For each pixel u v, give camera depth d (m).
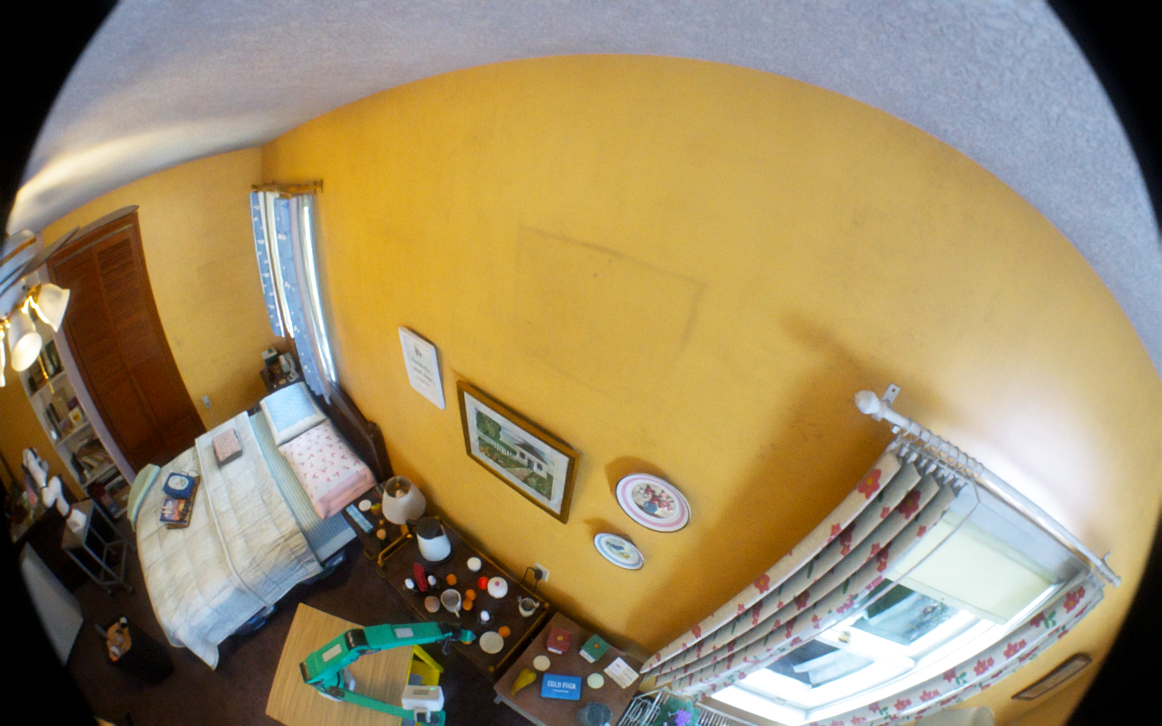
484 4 0.274
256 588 1.129
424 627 0.916
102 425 0.956
